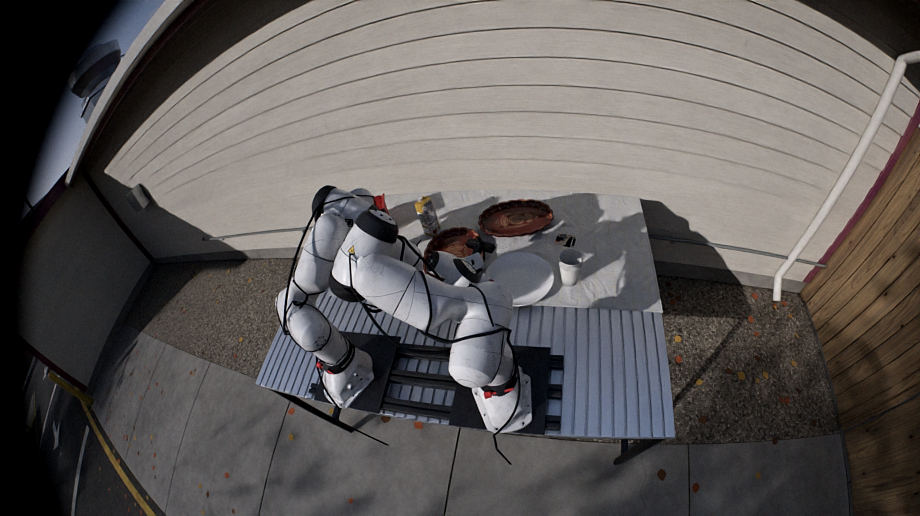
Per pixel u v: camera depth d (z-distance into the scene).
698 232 1.957
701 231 1.946
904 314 1.110
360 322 1.165
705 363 1.949
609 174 1.705
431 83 1.296
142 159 1.262
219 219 2.115
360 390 0.948
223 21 0.675
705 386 1.859
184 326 2.151
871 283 1.409
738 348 2.002
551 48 1.130
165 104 0.942
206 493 1.289
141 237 2.298
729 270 2.216
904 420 1.005
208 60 0.843
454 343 0.638
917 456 0.835
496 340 0.648
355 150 1.640
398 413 0.964
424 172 1.789
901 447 0.977
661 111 1.327
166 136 1.184
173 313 2.261
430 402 0.988
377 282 0.542
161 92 0.839
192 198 1.838
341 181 1.841
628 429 0.934
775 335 2.050
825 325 1.897
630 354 1.080
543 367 1.008
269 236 2.336
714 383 1.867
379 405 0.931
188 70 0.822
